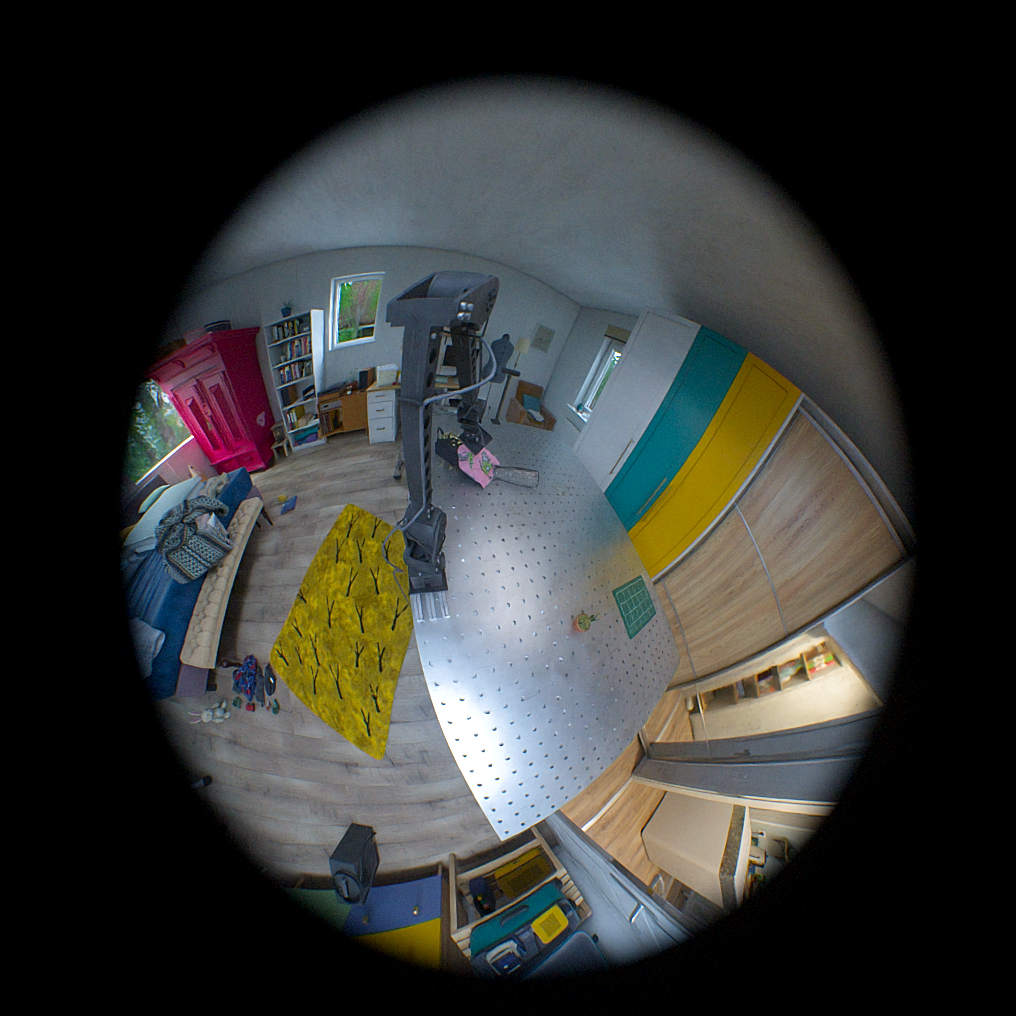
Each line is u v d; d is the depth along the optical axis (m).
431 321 0.090
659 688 0.460
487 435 0.657
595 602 0.636
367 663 0.728
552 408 2.821
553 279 1.089
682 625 0.832
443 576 0.477
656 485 1.012
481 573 0.558
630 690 0.445
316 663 0.464
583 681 0.449
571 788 0.190
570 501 0.937
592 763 0.254
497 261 0.869
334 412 1.364
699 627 0.696
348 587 0.934
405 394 0.146
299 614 0.540
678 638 0.841
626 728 0.343
